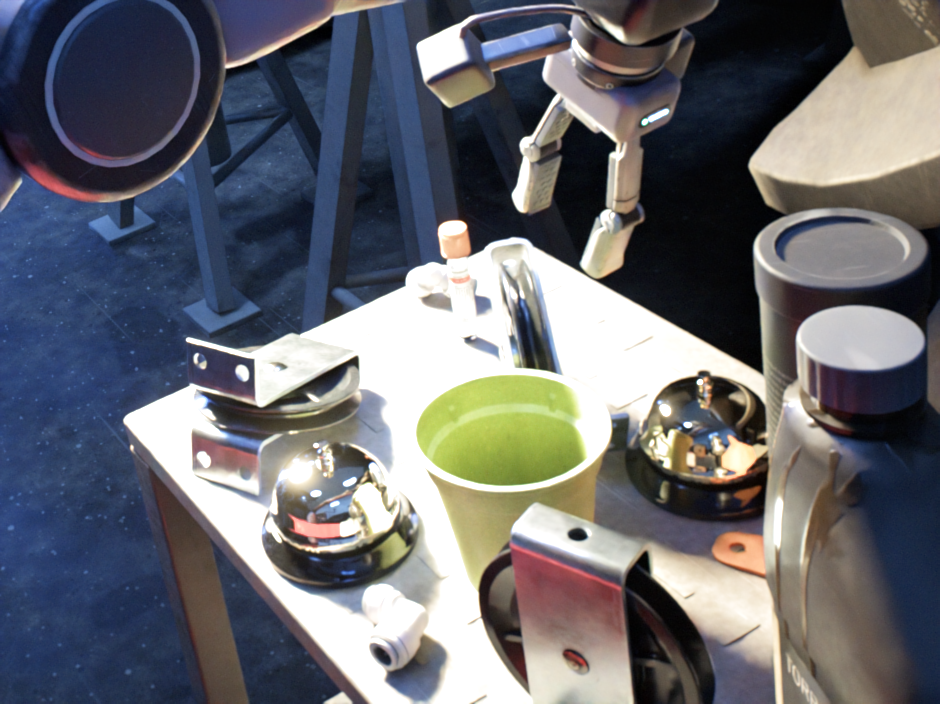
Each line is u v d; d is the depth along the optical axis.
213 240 1.925
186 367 1.867
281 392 0.837
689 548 0.724
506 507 0.672
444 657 0.696
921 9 0.782
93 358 1.934
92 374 1.901
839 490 0.455
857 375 0.448
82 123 0.442
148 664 1.421
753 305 1.721
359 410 0.883
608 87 0.654
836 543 0.453
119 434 1.769
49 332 2.019
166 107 0.455
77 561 1.579
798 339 0.467
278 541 0.775
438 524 0.779
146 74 0.448
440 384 0.888
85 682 1.418
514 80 2.409
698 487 0.750
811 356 0.459
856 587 0.445
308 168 2.289
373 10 1.432
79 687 1.414
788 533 0.479
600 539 0.590
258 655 1.400
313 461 0.774
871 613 0.439
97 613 1.500
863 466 0.452
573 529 0.599
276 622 1.433
